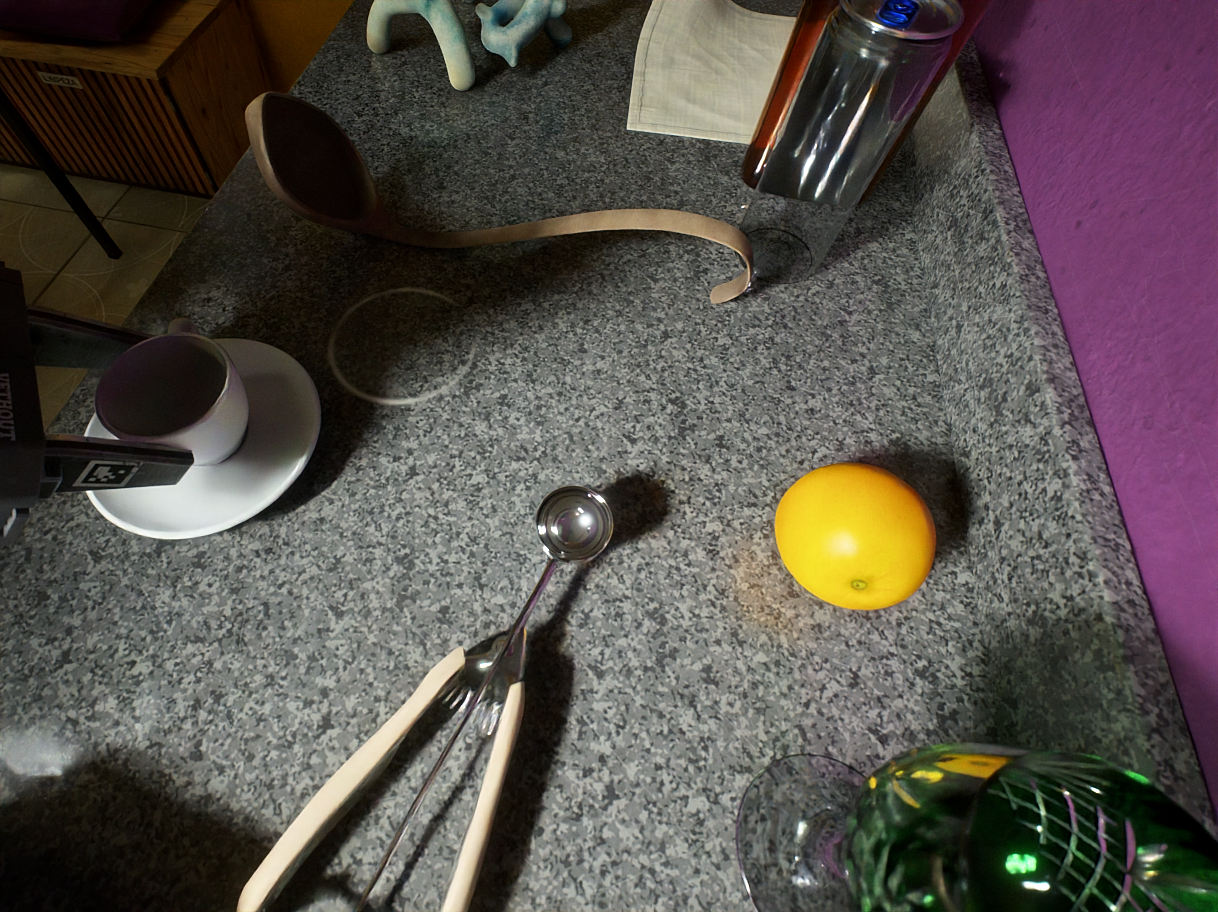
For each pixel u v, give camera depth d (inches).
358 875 9.36
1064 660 9.51
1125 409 10.22
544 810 9.85
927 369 14.60
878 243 16.78
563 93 20.12
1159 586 9.07
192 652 10.97
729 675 10.96
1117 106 11.69
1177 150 10.22
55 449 9.21
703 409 13.88
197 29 59.76
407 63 20.82
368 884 8.85
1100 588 9.17
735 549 12.19
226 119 67.10
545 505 11.54
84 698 10.54
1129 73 11.56
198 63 61.31
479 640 11.18
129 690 10.62
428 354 14.51
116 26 55.10
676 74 20.72
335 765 10.11
